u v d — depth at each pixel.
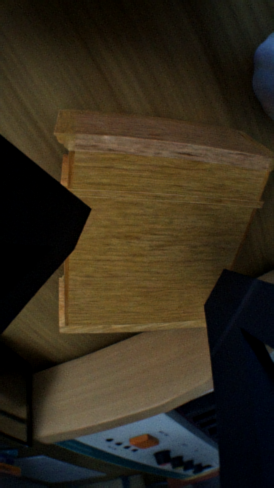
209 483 0.513
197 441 0.254
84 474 0.484
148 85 0.133
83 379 0.210
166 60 0.127
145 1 0.108
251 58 0.130
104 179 0.114
